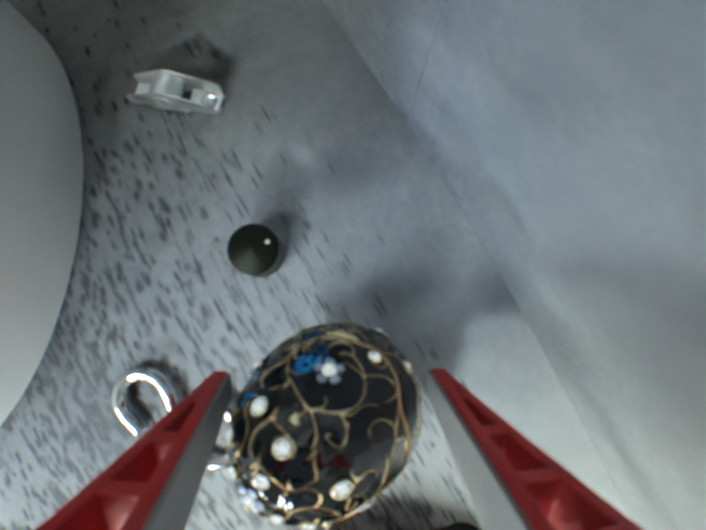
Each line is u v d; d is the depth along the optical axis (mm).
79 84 155
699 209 55
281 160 154
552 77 71
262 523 139
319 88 157
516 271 135
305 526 78
